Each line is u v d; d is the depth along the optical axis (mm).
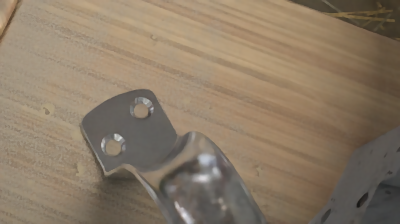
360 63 389
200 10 396
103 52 387
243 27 394
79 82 381
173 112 377
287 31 394
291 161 371
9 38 388
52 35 389
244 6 398
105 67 384
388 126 378
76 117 375
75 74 383
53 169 366
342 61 389
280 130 376
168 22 394
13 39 388
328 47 391
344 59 389
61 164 367
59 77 382
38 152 369
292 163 371
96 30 391
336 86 384
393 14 1377
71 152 369
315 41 392
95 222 358
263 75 385
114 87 381
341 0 1383
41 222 358
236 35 392
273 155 372
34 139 371
